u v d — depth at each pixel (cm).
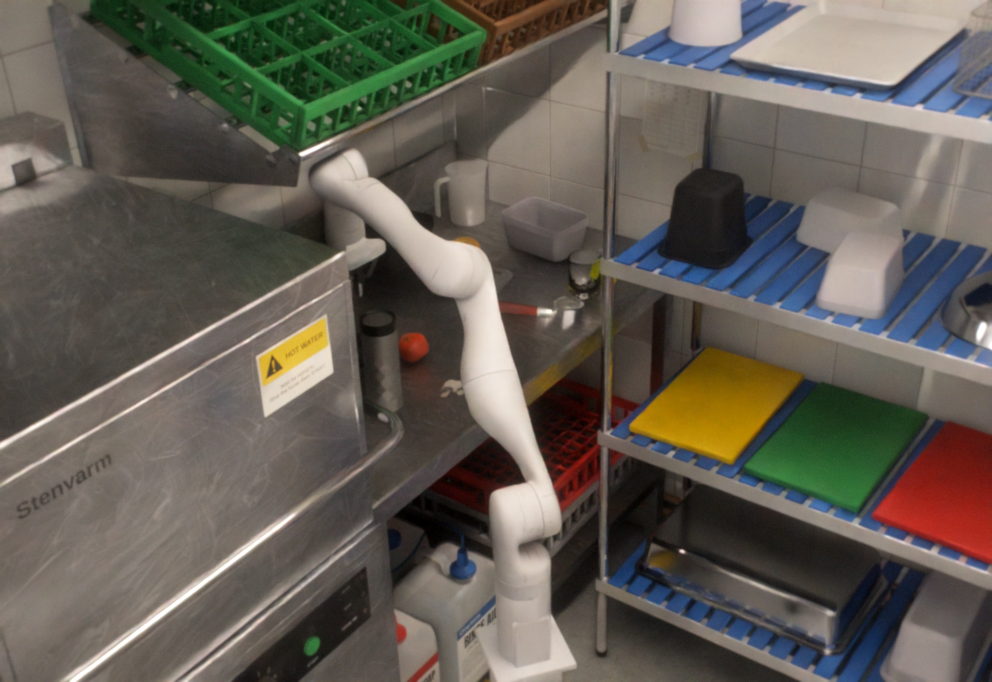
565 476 303.7
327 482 194.3
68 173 220.9
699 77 227.9
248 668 200.0
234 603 194.7
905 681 272.0
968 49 212.5
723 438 274.4
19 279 186.9
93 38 223.3
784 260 255.8
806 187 282.6
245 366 181.4
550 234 298.5
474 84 324.6
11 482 153.3
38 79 227.5
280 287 183.3
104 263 190.8
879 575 296.9
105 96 228.7
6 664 160.9
